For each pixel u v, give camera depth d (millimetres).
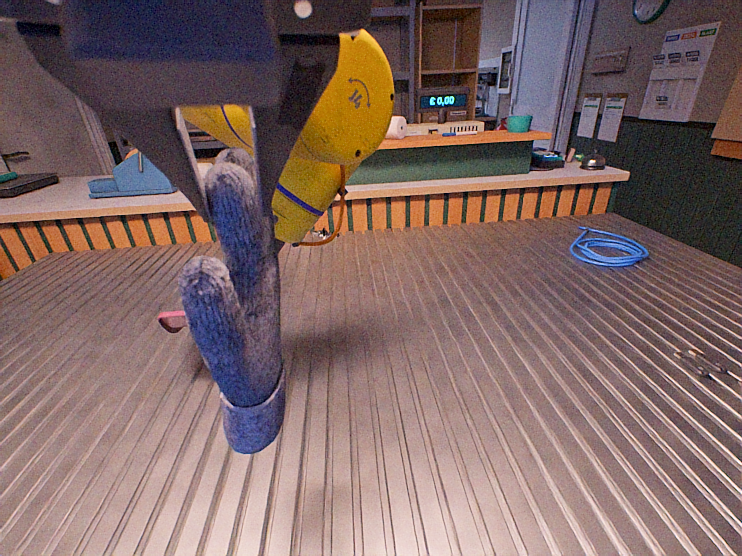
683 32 2143
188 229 1322
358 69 275
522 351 641
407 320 743
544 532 393
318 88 165
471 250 1053
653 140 2413
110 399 582
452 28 2804
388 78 296
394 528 392
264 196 229
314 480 445
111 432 524
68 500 436
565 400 538
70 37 61
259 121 174
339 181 489
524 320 724
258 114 171
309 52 148
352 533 389
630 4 2505
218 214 233
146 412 554
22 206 1292
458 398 567
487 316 743
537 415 528
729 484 422
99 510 425
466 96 1453
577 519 392
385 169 1331
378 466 471
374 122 301
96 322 790
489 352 642
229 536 392
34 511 426
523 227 1209
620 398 542
